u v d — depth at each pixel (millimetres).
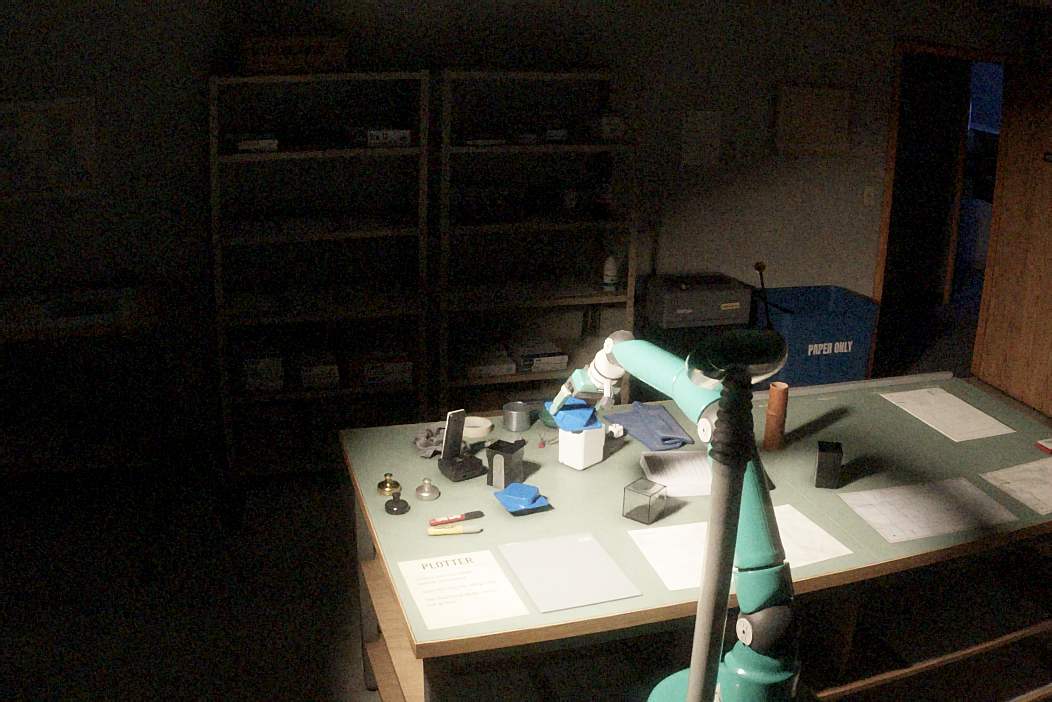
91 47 4066
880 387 3445
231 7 4230
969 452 2917
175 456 3743
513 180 4907
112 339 3811
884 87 5419
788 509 2554
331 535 4150
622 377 4888
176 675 3137
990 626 2696
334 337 4851
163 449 3795
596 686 2454
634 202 4638
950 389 3446
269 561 3913
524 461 2793
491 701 2374
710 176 5237
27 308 4003
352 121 4572
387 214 4636
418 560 2260
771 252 5490
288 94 4438
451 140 4358
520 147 4392
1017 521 2481
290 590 3720
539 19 4704
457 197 4653
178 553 3909
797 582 2223
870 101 5415
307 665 3274
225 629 3432
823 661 2533
